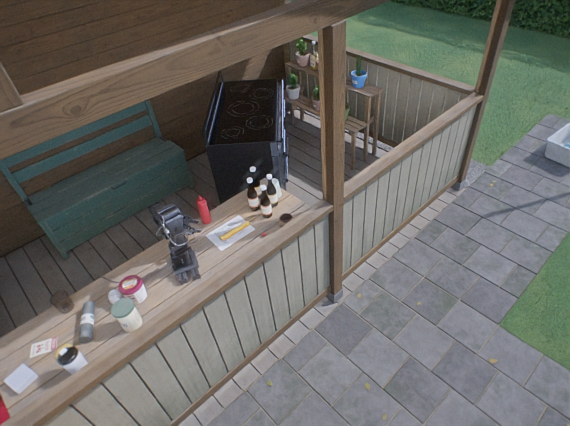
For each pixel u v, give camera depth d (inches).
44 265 133.42
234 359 94.43
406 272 123.52
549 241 129.44
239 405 97.08
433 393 96.74
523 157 162.26
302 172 162.82
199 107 164.96
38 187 135.30
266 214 93.96
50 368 70.25
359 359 103.92
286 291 97.57
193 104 162.33
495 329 108.33
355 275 123.65
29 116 40.91
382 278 122.35
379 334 108.77
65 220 128.76
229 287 79.92
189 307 72.79
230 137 120.59
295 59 173.22
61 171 138.18
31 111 40.83
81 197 130.12
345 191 93.97
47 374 69.47
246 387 100.21
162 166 144.83
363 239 113.83
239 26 53.72
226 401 97.97
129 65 46.08
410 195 122.90
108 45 130.09
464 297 115.90
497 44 113.15
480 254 127.06
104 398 69.51
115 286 82.65
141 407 78.00
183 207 151.04
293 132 185.08
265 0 163.34
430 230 135.79
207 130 119.25
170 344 75.27
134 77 46.52
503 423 91.12
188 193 156.86
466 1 278.31
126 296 76.88
